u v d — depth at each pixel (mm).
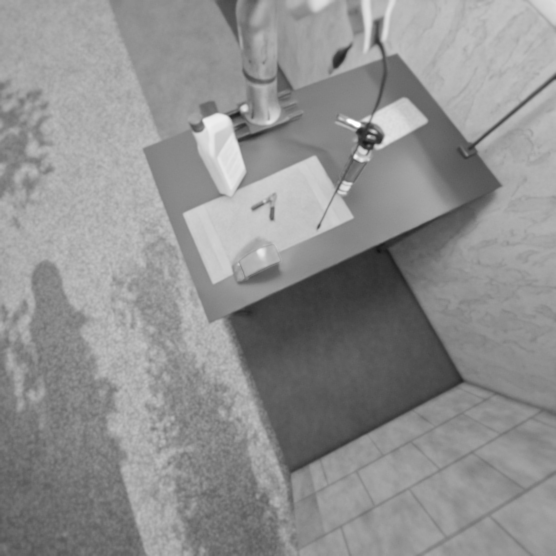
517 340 901
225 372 1350
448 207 687
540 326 798
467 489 762
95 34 1982
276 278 638
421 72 821
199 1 2035
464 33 657
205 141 482
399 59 822
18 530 1172
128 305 1439
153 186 1630
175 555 1152
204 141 481
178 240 664
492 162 731
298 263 648
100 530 1174
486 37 616
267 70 572
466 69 691
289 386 1309
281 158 726
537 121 593
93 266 1497
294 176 709
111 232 1551
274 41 524
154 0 2041
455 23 667
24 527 1175
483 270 917
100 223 1566
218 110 1750
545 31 516
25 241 1538
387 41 892
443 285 1157
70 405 1309
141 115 1774
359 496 911
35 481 1223
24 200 1609
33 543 1160
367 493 908
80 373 1348
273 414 1276
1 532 1169
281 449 1238
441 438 1005
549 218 654
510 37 573
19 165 1676
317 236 666
